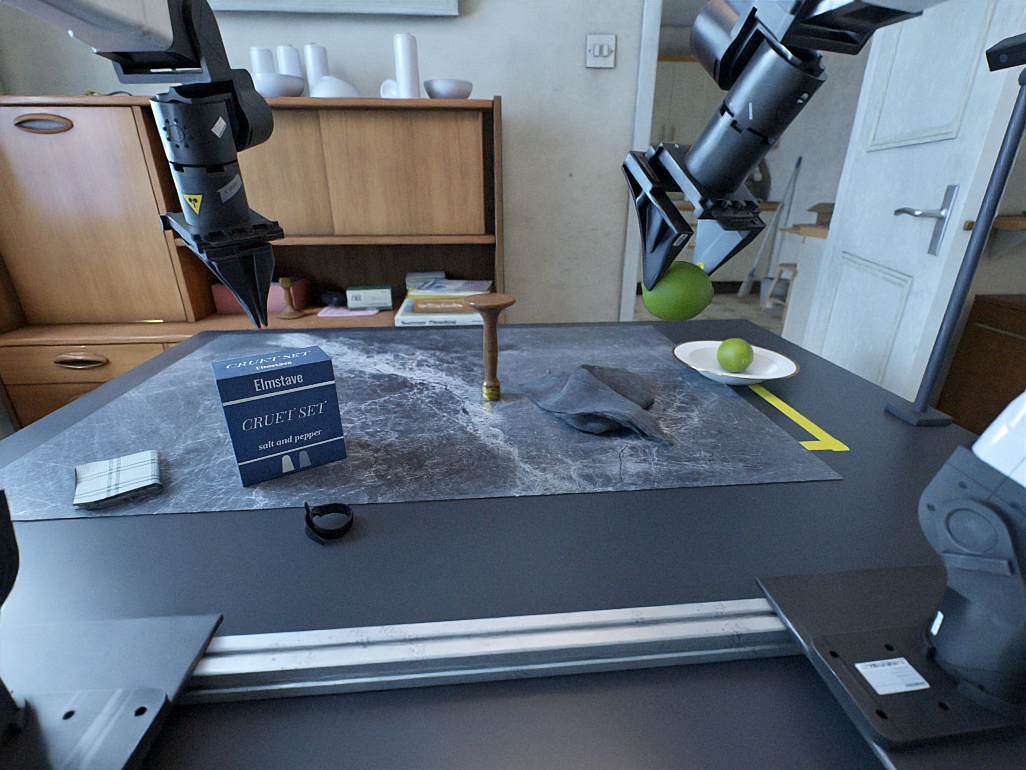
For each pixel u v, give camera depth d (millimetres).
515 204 1637
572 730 318
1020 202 1893
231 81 451
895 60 1426
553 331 1175
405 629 353
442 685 346
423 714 327
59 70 1399
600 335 1145
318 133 1278
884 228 1394
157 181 1259
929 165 1189
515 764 299
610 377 785
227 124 439
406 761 300
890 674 303
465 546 480
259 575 443
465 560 462
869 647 322
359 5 1364
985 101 999
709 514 527
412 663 334
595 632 352
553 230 1679
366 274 1663
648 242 477
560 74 1500
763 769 296
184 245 1324
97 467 579
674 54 4778
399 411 760
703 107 4693
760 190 5213
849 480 588
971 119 1040
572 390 745
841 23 332
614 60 1496
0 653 325
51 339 1260
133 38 346
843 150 3994
